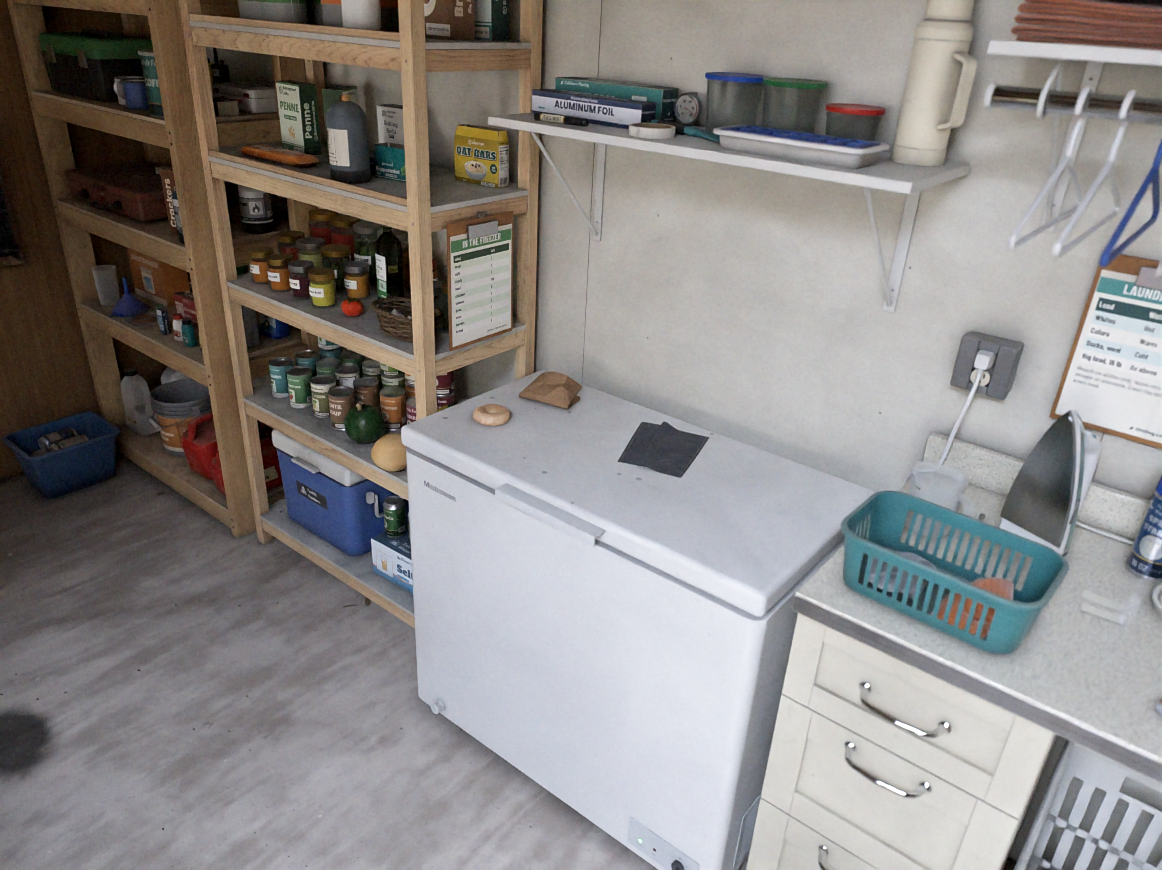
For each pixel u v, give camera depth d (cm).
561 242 225.2
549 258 229.7
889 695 138.2
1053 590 123.5
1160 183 140.5
